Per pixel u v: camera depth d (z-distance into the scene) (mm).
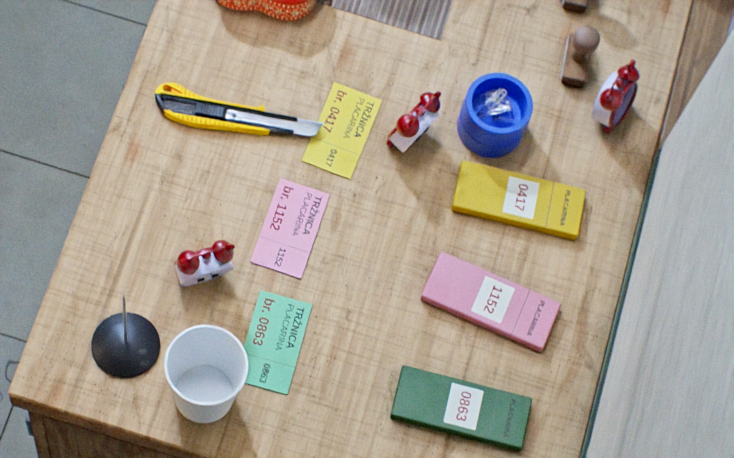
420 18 1913
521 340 1779
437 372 1770
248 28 1891
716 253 1378
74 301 1764
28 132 2892
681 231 1571
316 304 1785
